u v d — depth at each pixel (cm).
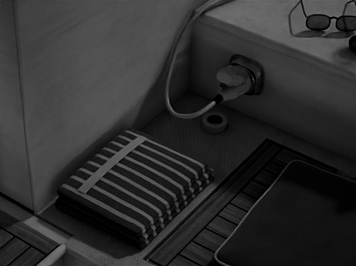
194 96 224.6
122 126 204.7
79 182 186.8
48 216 186.5
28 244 179.6
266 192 189.1
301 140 211.3
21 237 181.0
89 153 196.7
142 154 194.8
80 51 178.0
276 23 207.3
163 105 218.1
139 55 198.7
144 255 178.3
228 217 188.4
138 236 177.4
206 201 194.7
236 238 176.3
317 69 198.3
